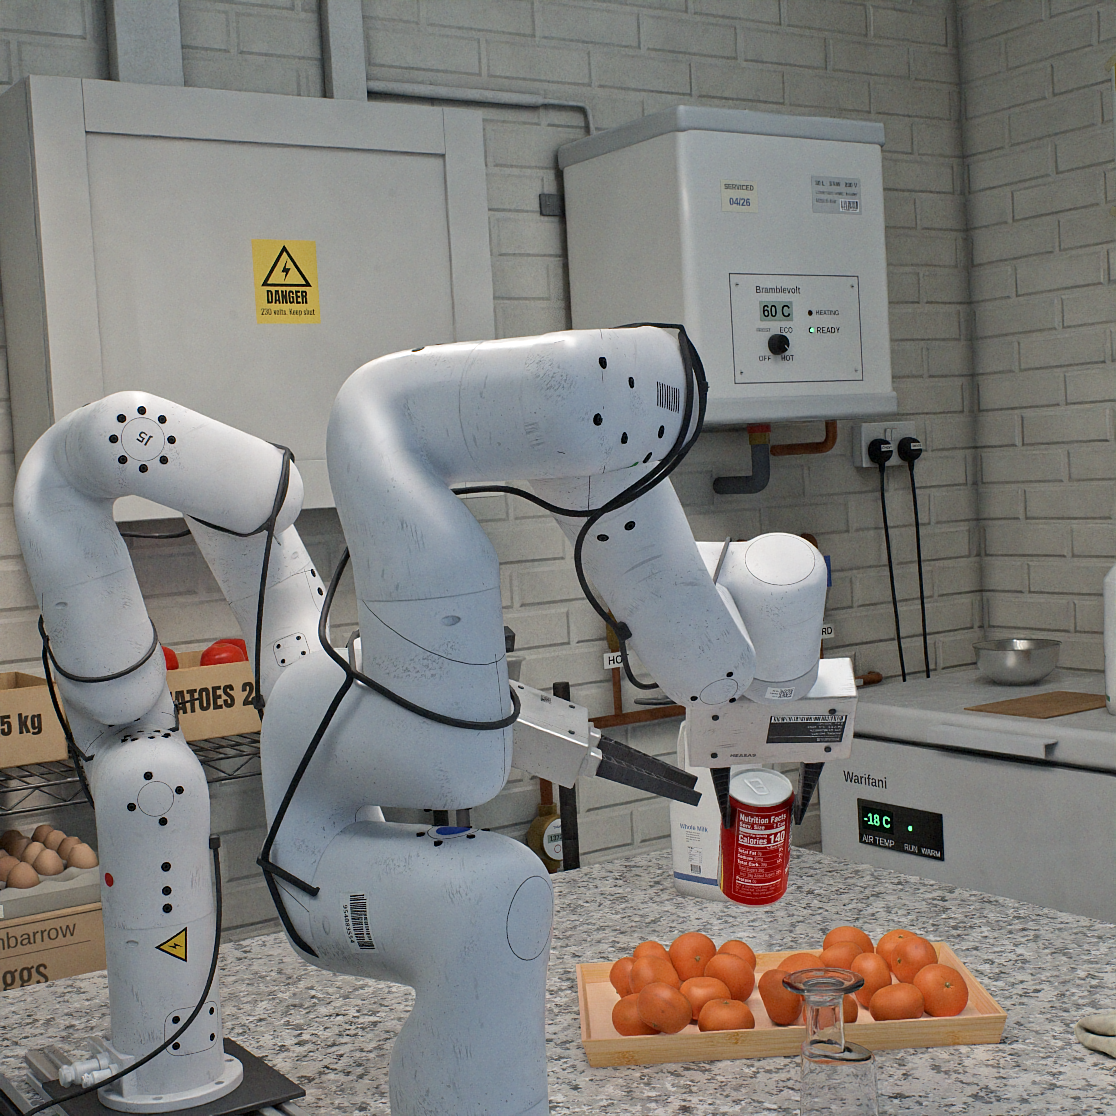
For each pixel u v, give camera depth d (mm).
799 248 2705
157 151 2283
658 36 2989
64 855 2206
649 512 1151
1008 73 3307
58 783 1988
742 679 1233
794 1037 1546
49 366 2202
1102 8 3110
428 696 932
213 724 2246
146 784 1394
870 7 3274
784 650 1296
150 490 1359
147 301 2278
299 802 995
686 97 3026
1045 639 3061
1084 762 2493
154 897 1408
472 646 938
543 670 2872
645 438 995
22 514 1406
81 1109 1421
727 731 1395
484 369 953
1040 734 2558
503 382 943
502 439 949
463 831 977
